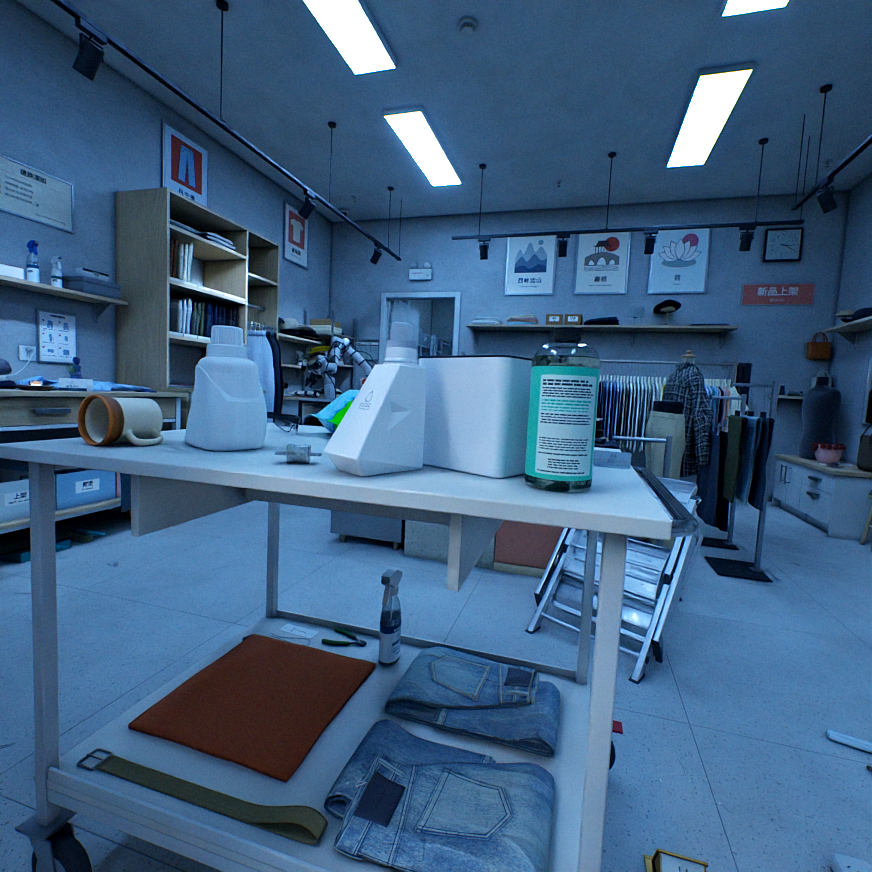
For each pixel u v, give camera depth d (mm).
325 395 4194
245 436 804
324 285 5792
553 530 2401
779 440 4639
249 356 4137
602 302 5020
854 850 1003
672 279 4810
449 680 1084
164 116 3512
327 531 3021
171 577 2208
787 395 4596
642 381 4611
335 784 793
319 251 5633
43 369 2847
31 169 2708
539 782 805
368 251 5741
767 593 2364
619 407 4534
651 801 1100
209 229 3823
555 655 1701
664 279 4830
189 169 3751
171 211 3452
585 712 1050
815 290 4476
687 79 2965
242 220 4366
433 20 2590
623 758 1228
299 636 1308
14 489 2251
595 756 537
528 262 5204
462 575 612
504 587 2278
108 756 860
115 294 3048
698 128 3421
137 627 1753
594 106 3285
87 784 781
